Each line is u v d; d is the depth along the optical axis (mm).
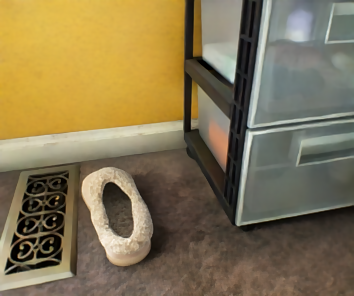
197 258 558
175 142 865
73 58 712
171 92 807
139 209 577
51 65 709
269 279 521
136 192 614
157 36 730
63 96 750
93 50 713
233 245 582
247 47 413
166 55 757
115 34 707
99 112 790
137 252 536
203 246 580
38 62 700
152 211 661
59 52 699
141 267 543
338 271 532
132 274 532
